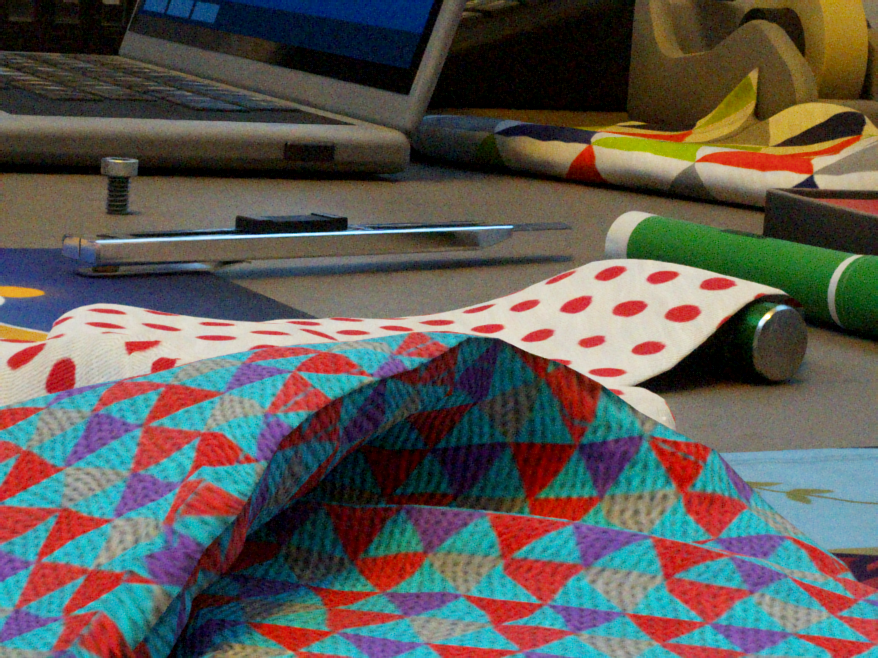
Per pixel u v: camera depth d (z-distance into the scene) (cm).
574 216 73.3
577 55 116.0
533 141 83.5
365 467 30.8
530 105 115.4
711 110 104.5
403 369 28.6
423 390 29.2
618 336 47.3
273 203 71.6
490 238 61.1
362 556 28.3
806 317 55.3
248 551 28.5
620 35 117.0
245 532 25.7
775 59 99.6
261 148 77.7
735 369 47.6
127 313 43.0
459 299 55.6
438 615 26.8
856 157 76.4
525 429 30.7
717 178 78.6
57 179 74.2
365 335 47.5
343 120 82.1
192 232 56.4
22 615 24.5
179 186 74.4
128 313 43.0
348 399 27.8
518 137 83.9
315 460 27.5
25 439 28.4
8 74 91.0
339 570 28.2
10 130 74.7
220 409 27.3
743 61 102.0
